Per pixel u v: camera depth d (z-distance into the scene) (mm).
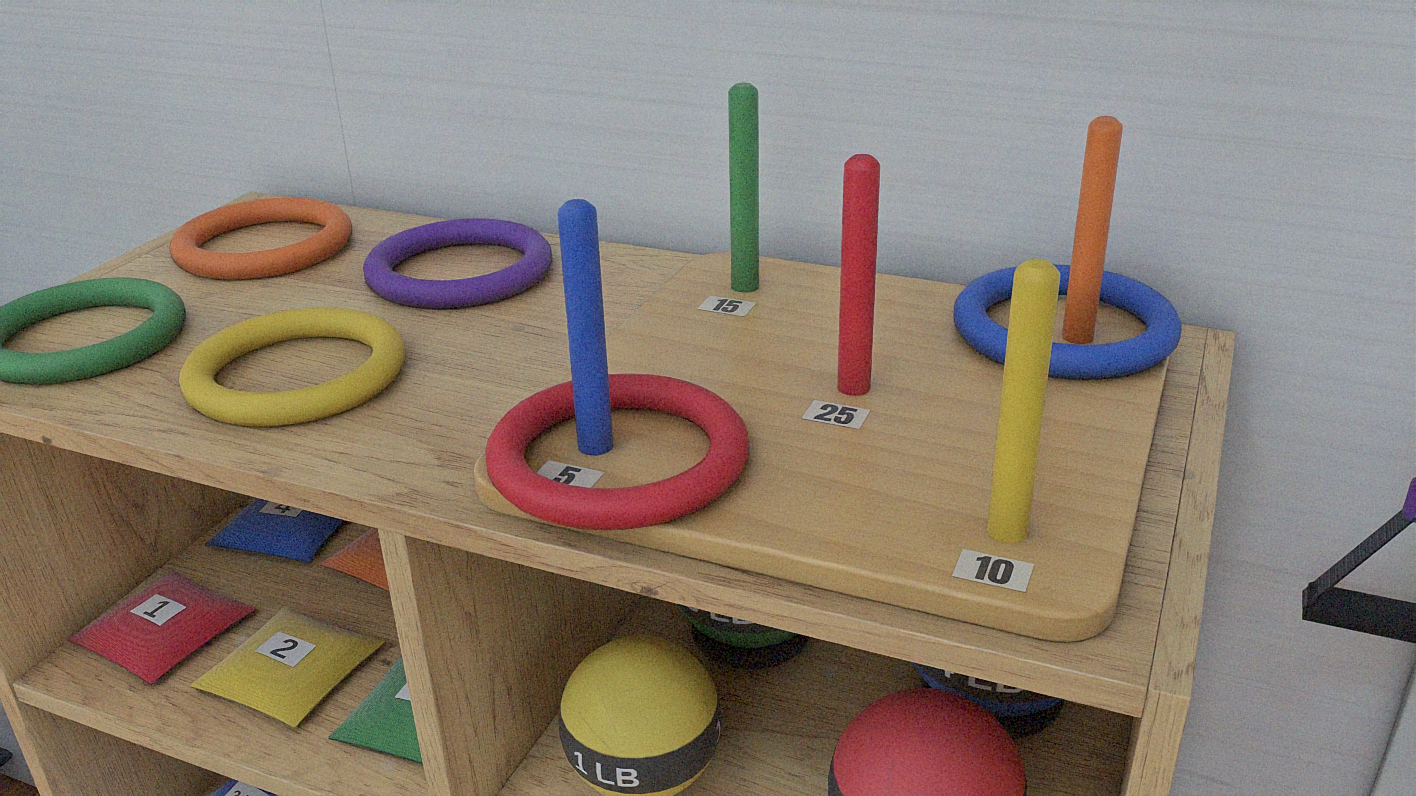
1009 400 602
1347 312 861
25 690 1000
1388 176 810
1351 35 780
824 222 986
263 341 888
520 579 869
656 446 730
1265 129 827
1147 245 894
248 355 885
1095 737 925
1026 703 878
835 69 924
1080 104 867
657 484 657
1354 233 835
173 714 969
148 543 1119
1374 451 899
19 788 1357
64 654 1034
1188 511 690
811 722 947
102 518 1064
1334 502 929
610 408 719
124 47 1188
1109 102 858
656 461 716
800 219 993
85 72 1224
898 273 982
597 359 694
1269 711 1036
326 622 1064
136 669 1001
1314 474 925
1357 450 903
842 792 768
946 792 734
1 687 1008
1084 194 784
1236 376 914
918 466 704
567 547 676
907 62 901
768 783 895
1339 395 890
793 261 962
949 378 793
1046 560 626
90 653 1035
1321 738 1028
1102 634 603
